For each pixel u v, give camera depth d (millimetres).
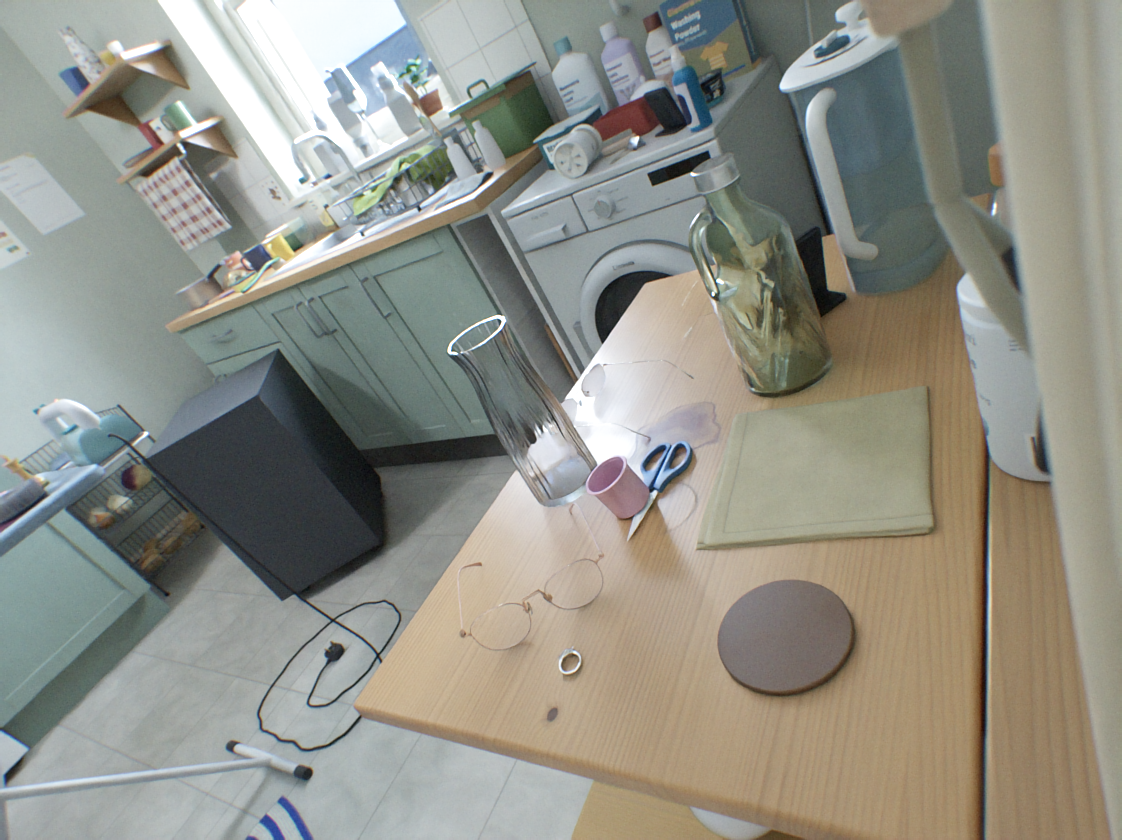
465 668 599
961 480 514
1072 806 330
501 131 1997
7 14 2904
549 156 1841
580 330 1845
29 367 2918
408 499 2609
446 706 572
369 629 2042
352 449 2610
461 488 2484
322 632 2146
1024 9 101
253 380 2205
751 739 428
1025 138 111
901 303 742
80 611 2501
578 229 1670
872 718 404
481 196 1748
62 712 2484
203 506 2112
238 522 2162
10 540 1249
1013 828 334
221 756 1886
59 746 2333
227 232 3228
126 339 3221
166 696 2272
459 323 2087
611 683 512
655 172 1490
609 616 568
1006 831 334
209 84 2679
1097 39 61
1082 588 165
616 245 1658
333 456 2356
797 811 383
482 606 657
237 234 3206
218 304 2532
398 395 2472
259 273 2479
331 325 2356
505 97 1928
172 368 3370
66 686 2500
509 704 542
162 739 2083
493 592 666
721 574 548
